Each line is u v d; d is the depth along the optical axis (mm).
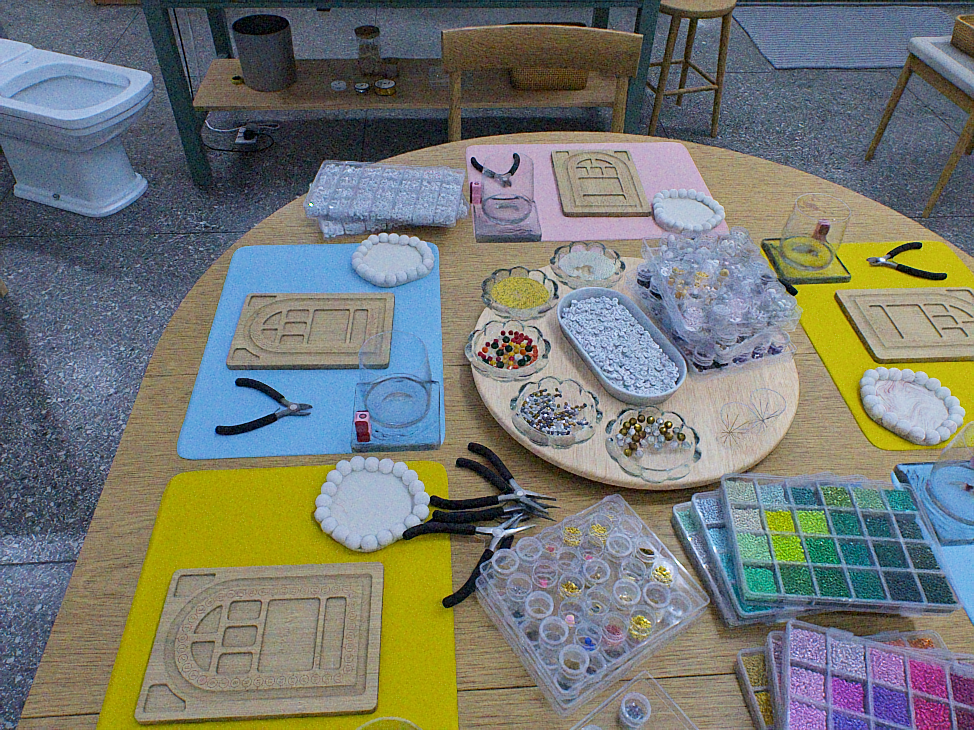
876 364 945
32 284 2197
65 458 1743
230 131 2891
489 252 1099
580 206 1176
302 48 3479
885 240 1145
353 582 702
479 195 1151
